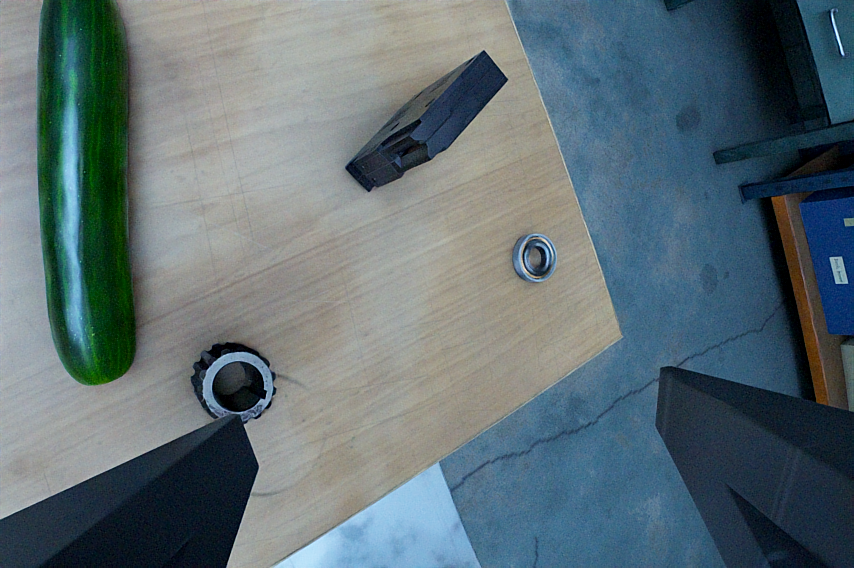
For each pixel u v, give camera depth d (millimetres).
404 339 335
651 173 1557
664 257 1584
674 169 1601
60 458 254
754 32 1799
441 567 455
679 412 71
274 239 299
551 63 1391
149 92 269
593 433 1471
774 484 51
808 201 1652
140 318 270
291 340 304
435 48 341
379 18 324
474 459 1305
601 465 1488
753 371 1797
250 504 295
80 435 258
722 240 1708
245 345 293
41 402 250
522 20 1349
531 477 1381
